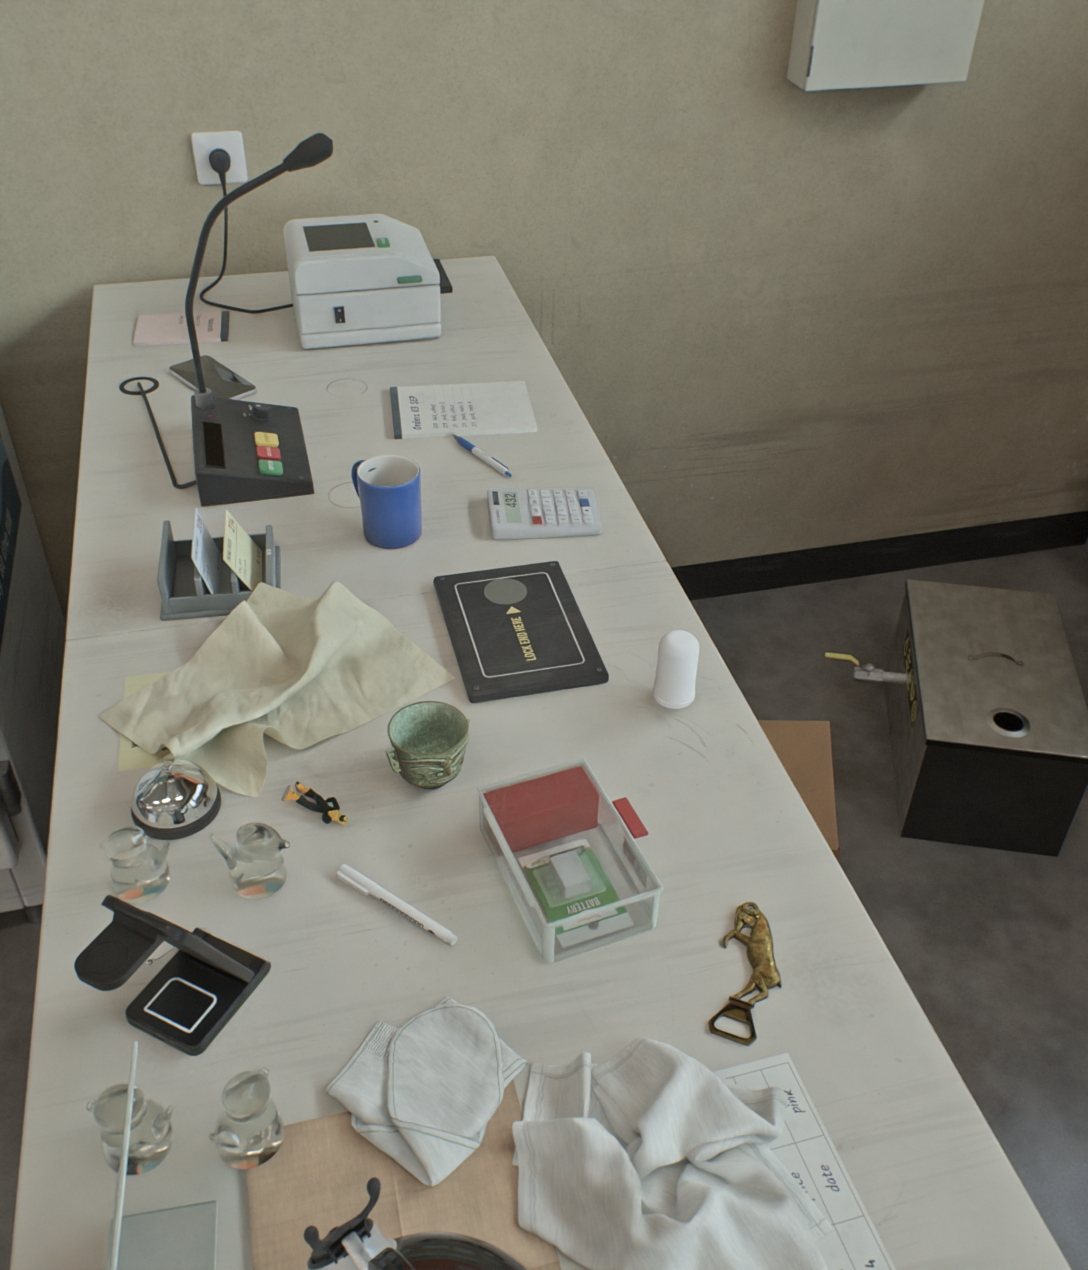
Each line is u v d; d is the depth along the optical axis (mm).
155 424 1790
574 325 2491
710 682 1375
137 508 1627
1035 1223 907
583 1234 883
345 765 1260
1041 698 2352
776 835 1197
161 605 1453
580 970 1070
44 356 2264
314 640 1351
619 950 1087
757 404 2720
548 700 1345
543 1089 979
